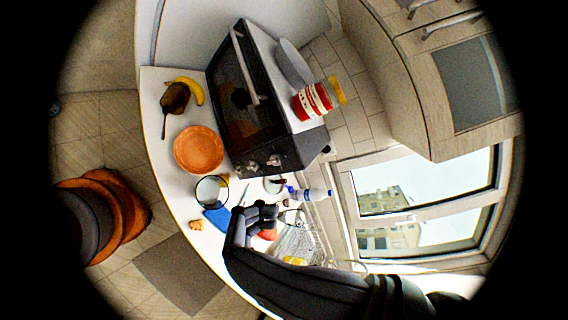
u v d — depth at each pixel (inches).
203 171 11.61
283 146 9.73
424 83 4.90
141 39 5.10
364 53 12.35
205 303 17.55
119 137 17.50
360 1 5.43
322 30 15.03
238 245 2.34
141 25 4.05
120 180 12.85
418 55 4.52
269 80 9.13
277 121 9.35
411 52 4.73
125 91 19.20
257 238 14.48
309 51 19.38
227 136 14.04
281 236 18.02
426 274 11.87
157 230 19.92
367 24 7.08
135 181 19.46
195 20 7.05
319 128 15.99
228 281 8.56
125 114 19.42
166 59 9.22
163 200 24.82
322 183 25.29
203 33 9.07
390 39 5.62
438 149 5.20
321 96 8.81
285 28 13.17
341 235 25.70
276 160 9.31
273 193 20.04
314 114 10.05
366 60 13.14
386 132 16.31
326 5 14.24
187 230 8.32
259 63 8.83
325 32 16.56
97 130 12.00
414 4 2.55
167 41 7.29
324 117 21.70
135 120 22.16
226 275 8.83
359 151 19.64
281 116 9.04
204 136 13.08
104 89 12.95
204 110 14.05
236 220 3.07
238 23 8.80
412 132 8.44
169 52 8.66
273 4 8.74
